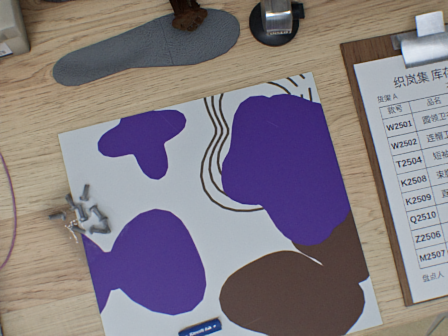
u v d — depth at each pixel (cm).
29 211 98.9
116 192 99.3
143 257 98.0
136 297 97.1
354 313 97.1
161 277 97.6
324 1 104.0
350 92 102.0
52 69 102.0
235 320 96.8
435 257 98.0
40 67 102.0
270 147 100.5
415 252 98.0
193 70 102.2
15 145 100.2
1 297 97.0
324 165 100.2
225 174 99.8
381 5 104.1
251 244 98.4
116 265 97.7
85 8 103.4
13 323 96.5
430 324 175.2
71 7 103.4
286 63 102.5
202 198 99.3
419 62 101.8
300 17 99.6
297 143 100.6
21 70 101.9
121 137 100.4
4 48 98.2
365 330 97.0
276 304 97.2
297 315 97.0
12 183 99.4
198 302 97.1
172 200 99.2
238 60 102.5
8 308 96.8
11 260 97.8
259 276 97.8
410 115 101.0
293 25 102.4
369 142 100.5
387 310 97.4
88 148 100.1
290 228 98.8
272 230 98.7
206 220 98.8
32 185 99.4
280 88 101.8
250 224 98.8
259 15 102.3
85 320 96.7
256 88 101.7
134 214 98.8
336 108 101.6
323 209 99.3
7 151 100.1
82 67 101.7
